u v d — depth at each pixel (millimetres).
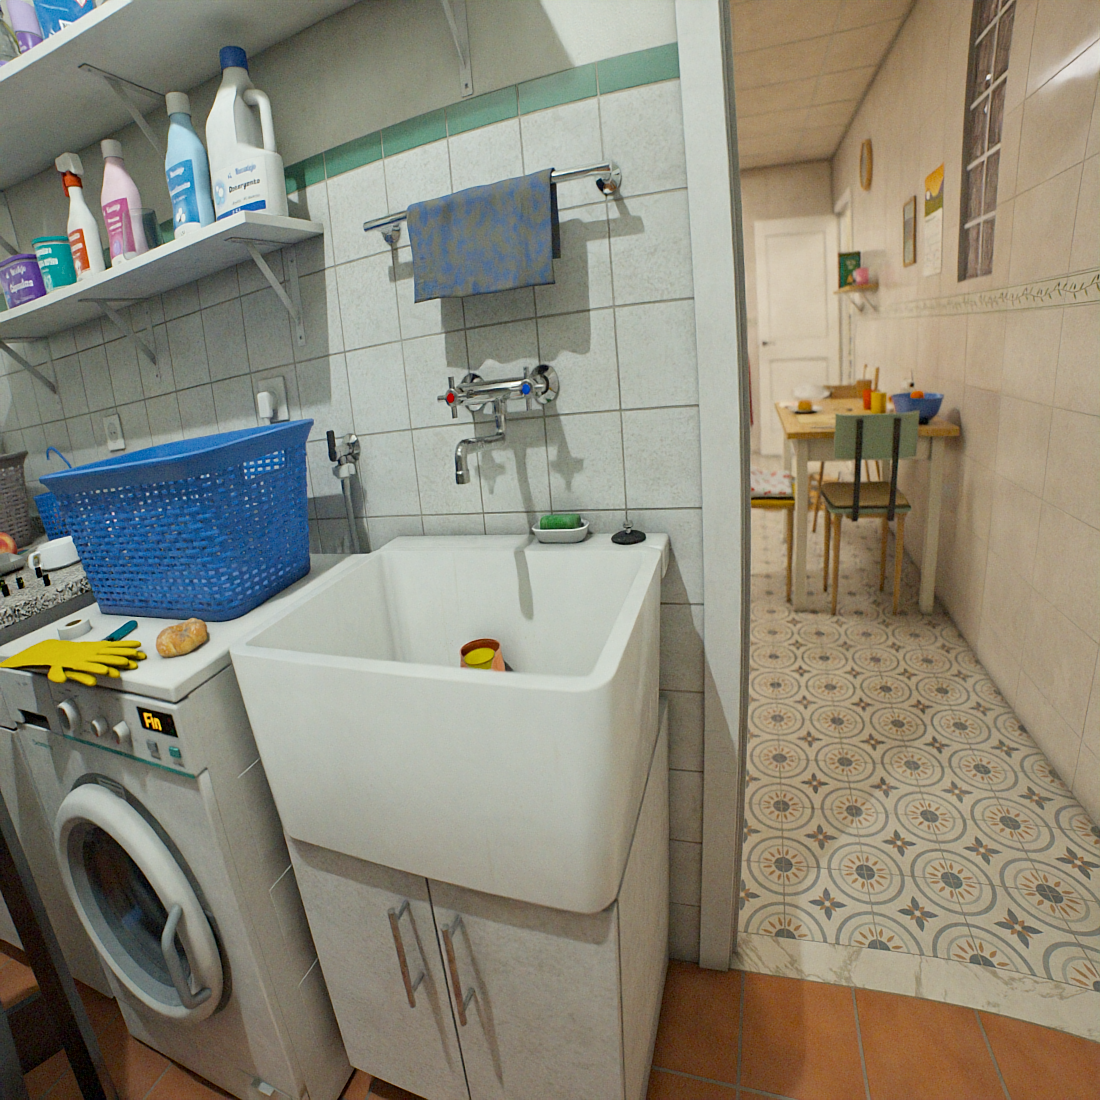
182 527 934
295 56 1096
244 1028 985
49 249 1274
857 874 1433
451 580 1147
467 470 938
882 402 2820
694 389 999
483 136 1012
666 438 1037
